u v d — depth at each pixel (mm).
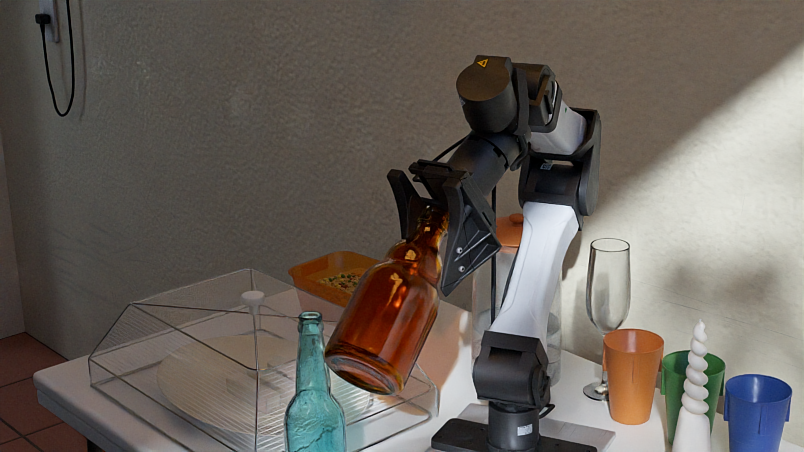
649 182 1939
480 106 1353
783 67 1721
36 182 3570
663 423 1711
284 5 2523
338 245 2571
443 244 2329
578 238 2075
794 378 1822
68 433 3270
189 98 2866
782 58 1719
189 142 2909
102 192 3285
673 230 1925
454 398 1789
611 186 1997
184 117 2900
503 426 1589
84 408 1784
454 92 2215
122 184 3194
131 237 3223
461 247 1367
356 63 2397
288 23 2527
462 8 2153
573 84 2007
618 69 1933
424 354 1925
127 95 3073
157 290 3184
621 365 1673
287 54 2552
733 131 1804
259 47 2619
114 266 3330
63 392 1829
